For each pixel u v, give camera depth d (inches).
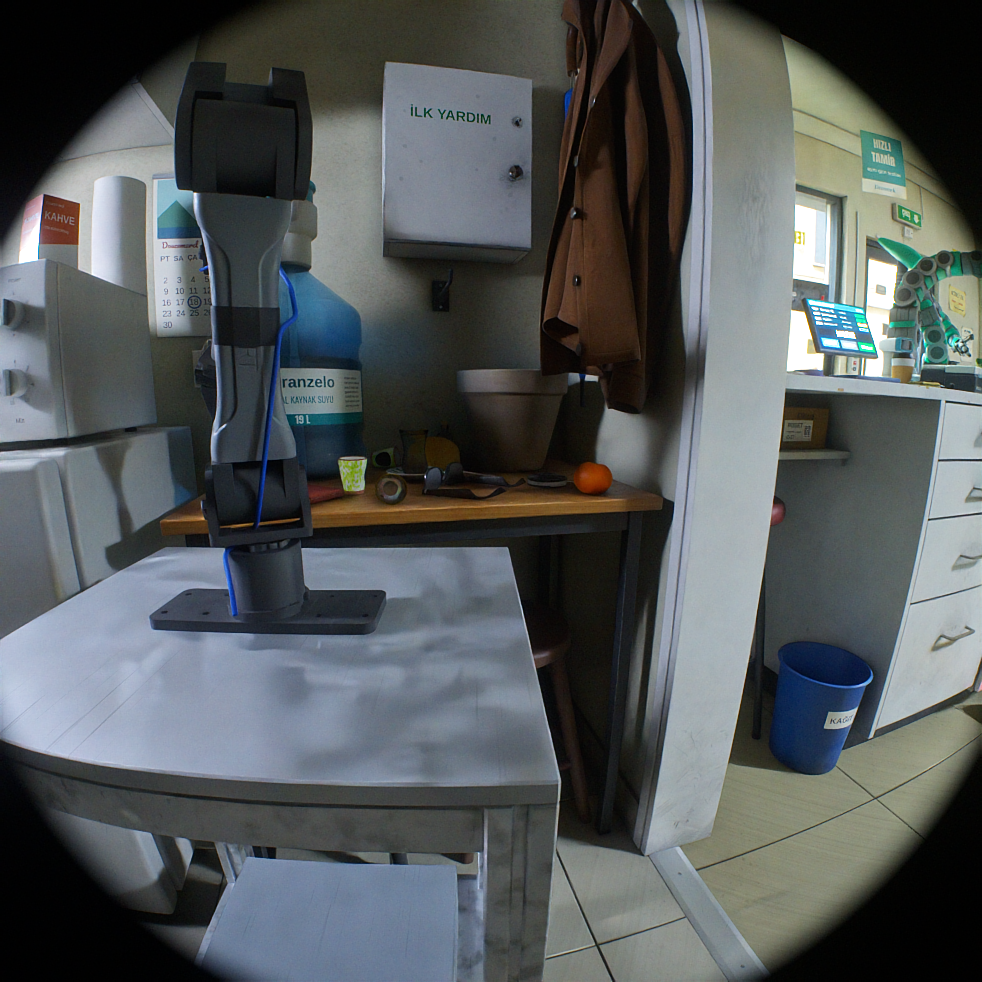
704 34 23.41
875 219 120.86
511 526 30.14
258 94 13.26
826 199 118.26
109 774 9.12
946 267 59.74
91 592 17.74
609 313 28.20
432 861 35.27
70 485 22.83
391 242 38.40
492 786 9.36
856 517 44.50
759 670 47.22
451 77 35.75
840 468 46.13
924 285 63.51
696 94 25.07
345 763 9.80
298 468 15.48
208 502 14.83
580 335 28.82
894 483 40.35
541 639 36.45
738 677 33.30
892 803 37.42
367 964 19.44
